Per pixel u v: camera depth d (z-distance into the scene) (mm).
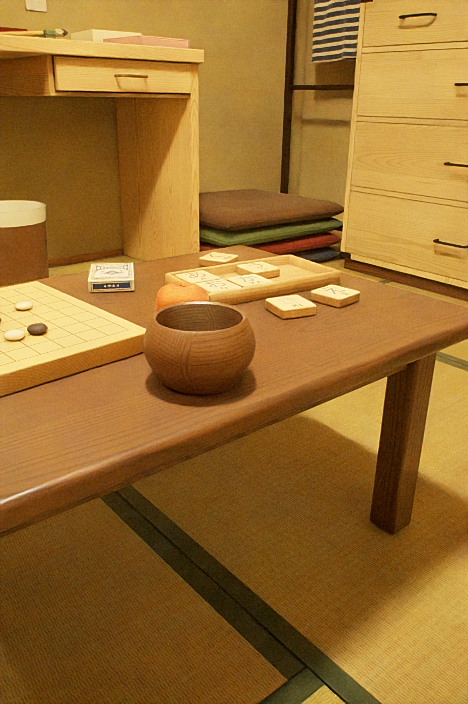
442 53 1766
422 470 1028
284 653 681
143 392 546
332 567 810
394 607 746
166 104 1972
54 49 1537
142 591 765
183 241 2081
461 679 653
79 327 635
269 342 664
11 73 1760
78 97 2114
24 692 630
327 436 1128
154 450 465
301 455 1066
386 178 2016
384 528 877
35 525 879
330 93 2657
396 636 705
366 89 1994
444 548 847
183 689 637
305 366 606
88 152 2199
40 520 482
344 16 2288
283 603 750
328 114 2693
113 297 805
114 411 512
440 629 716
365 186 2089
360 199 2118
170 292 677
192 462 1040
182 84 1827
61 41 1542
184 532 870
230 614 732
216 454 1064
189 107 1885
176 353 513
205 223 2051
